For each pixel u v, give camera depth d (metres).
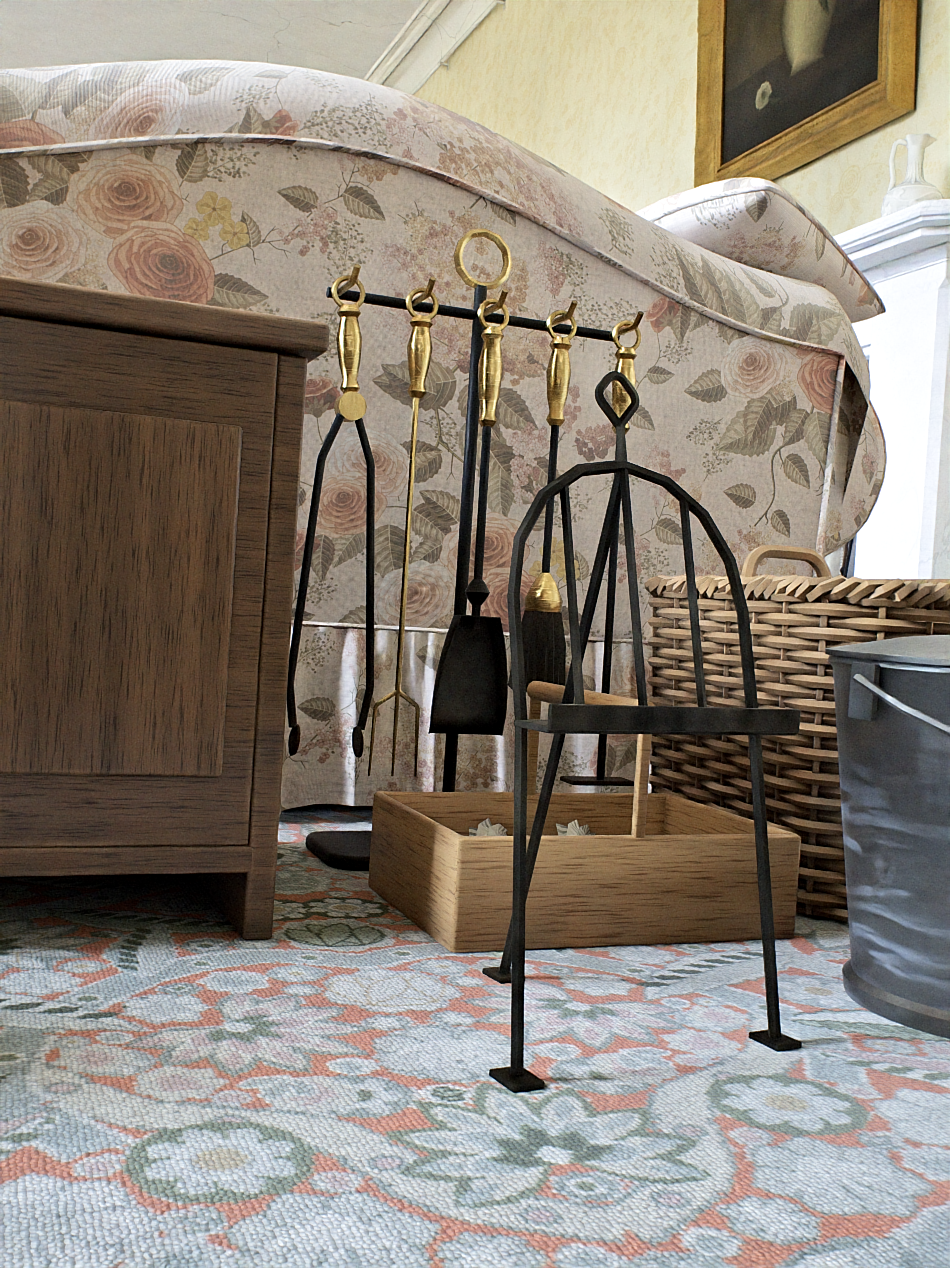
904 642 0.846
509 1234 0.513
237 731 0.910
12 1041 0.690
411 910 1.007
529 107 6.101
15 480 0.842
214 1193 0.531
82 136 1.284
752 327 1.630
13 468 0.841
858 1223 0.542
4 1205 0.510
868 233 3.109
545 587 1.294
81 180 1.290
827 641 1.092
